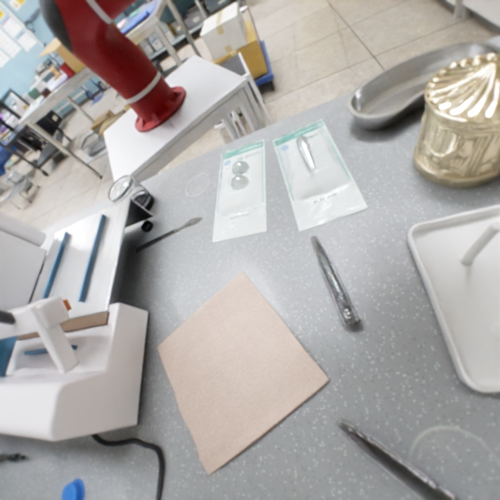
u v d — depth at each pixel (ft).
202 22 11.367
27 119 6.717
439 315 0.671
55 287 1.281
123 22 6.451
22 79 14.403
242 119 6.787
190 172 1.593
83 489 0.939
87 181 9.686
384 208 0.931
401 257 0.829
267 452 0.745
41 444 1.148
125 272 1.436
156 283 1.284
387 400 0.676
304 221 1.058
